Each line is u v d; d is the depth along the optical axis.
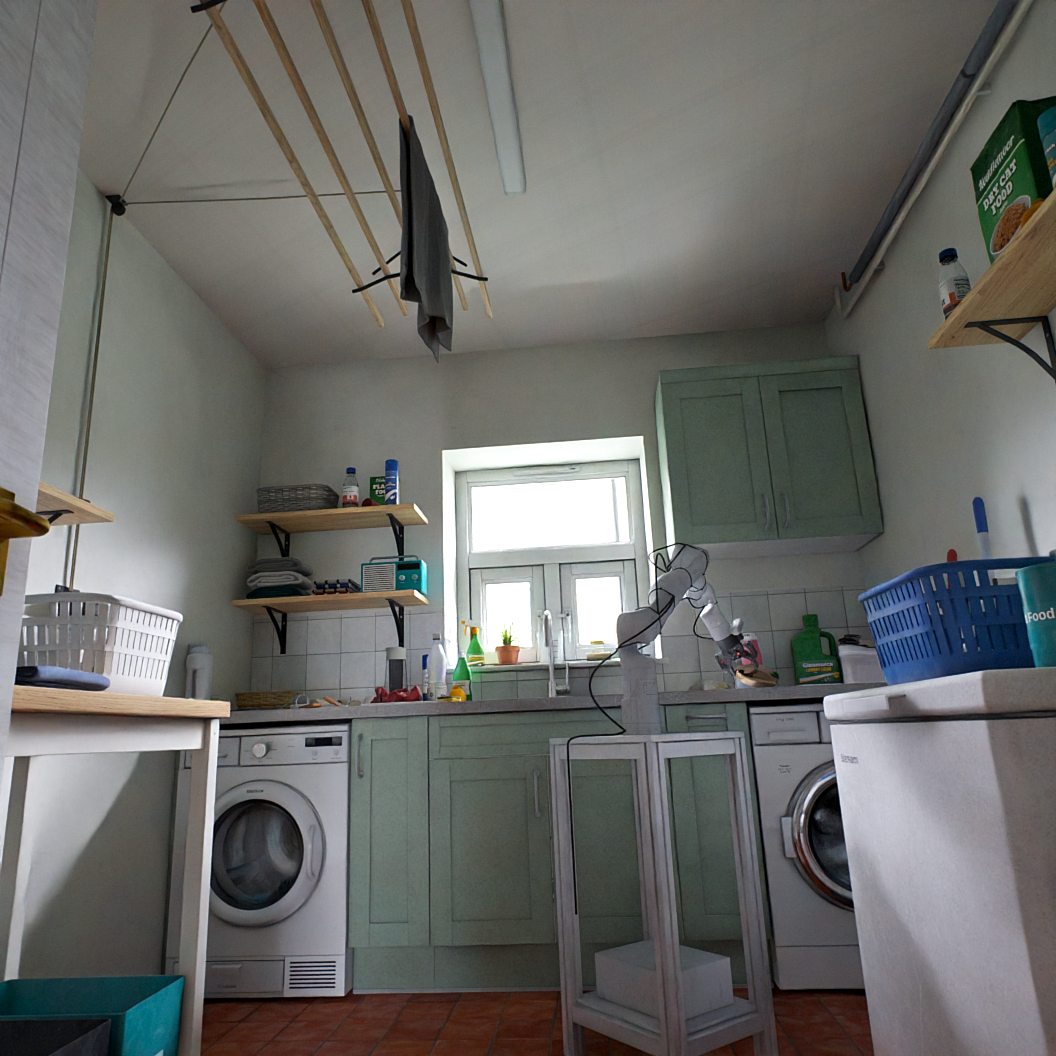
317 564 3.478
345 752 2.665
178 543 2.856
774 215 2.776
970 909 1.131
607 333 3.550
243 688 3.302
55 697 1.335
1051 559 1.431
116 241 2.587
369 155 2.412
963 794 1.130
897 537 2.853
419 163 1.919
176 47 2.013
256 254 2.874
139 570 2.599
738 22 2.009
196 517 2.999
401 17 1.956
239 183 2.509
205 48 2.020
